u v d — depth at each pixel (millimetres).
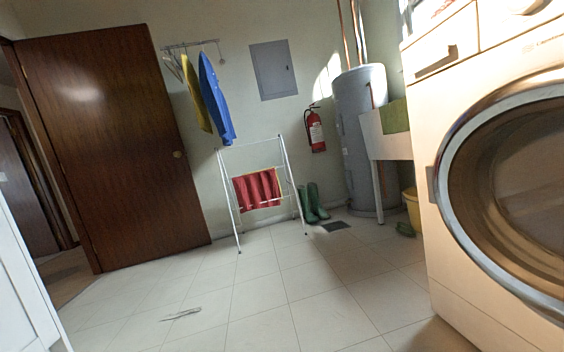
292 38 2043
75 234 3257
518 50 387
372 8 1890
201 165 2058
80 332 1162
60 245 3235
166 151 1859
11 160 2847
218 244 2009
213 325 993
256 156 2133
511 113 394
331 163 2270
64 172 1791
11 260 819
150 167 1855
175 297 1292
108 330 1126
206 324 1010
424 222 722
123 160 1813
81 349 1031
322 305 966
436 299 758
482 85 456
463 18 457
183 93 1951
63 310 1437
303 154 2208
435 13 518
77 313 1360
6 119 2931
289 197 2119
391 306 876
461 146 496
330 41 2104
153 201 1895
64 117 1704
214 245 2007
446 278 686
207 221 2137
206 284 1360
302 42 2063
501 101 392
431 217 686
